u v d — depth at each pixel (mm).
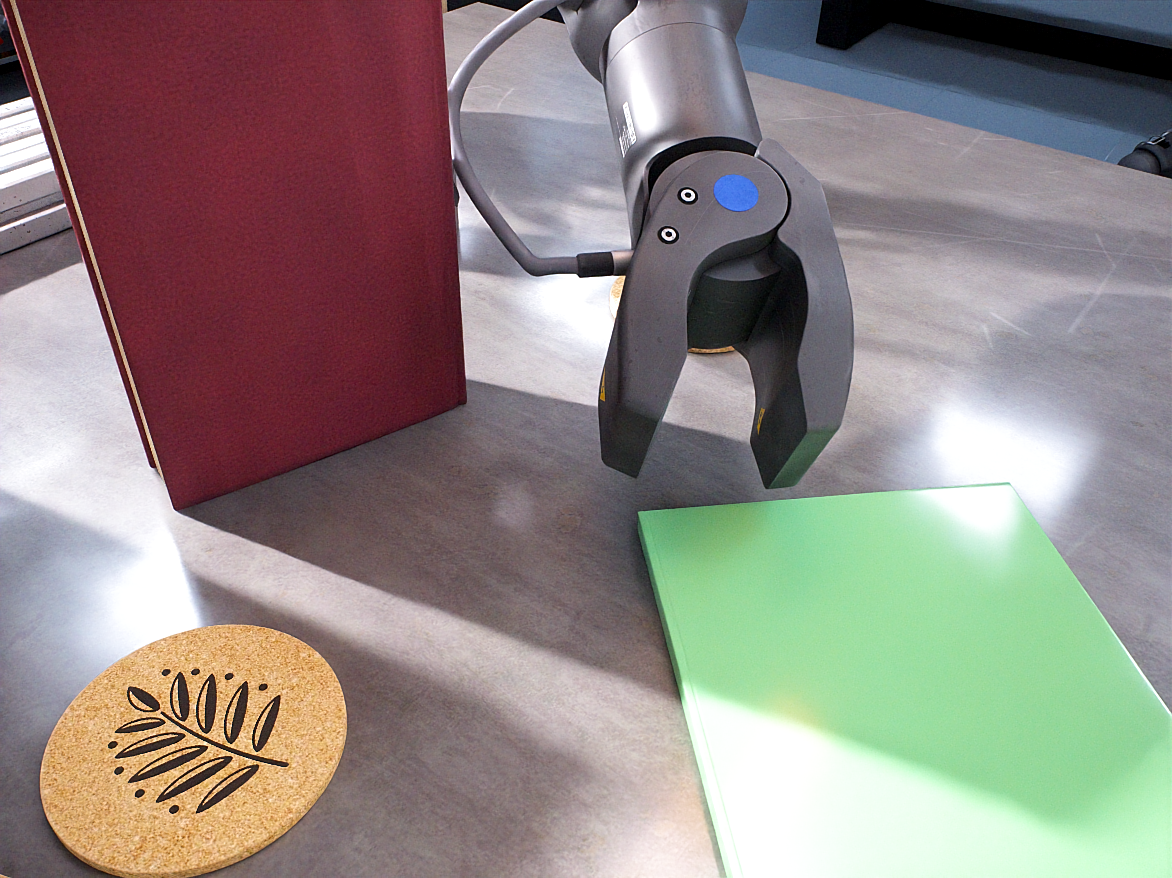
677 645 383
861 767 344
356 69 387
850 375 385
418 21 392
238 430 442
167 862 317
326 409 464
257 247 402
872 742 352
